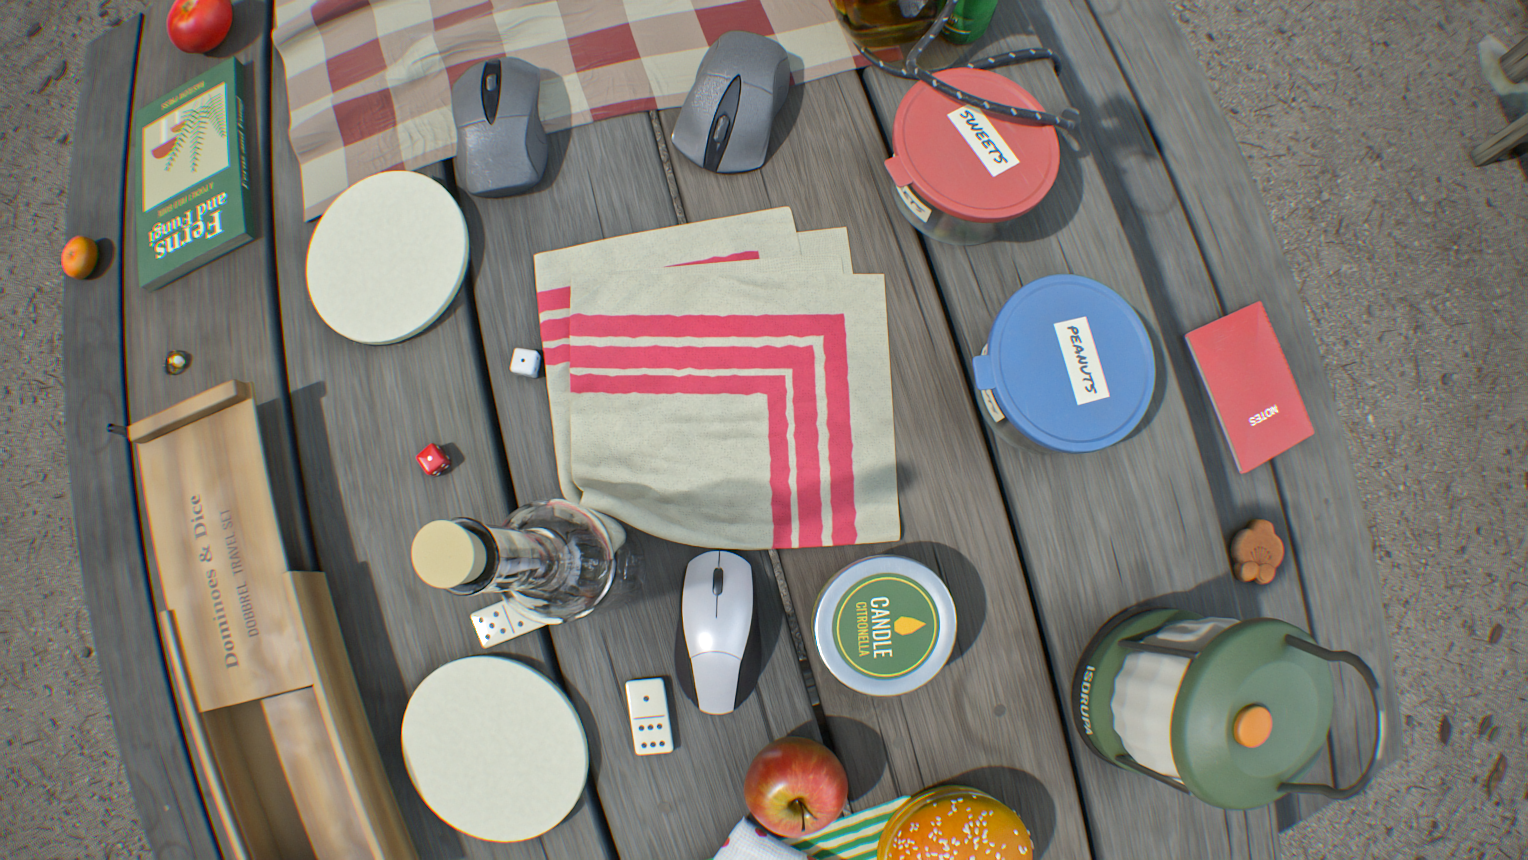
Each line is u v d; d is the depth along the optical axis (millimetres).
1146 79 955
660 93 595
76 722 1183
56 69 1441
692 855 502
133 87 951
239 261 570
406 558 534
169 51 609
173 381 552
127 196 911
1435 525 1296
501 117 546
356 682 516
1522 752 1202
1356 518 858
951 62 606
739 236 575
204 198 562
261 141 590
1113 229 584
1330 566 847
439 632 525
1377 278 1385
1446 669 1243
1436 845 1172
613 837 505
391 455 546
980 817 454
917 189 517
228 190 563
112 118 934
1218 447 871
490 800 493
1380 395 1341
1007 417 496
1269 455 860
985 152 520
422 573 248
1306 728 355
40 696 1187
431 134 589
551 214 578
